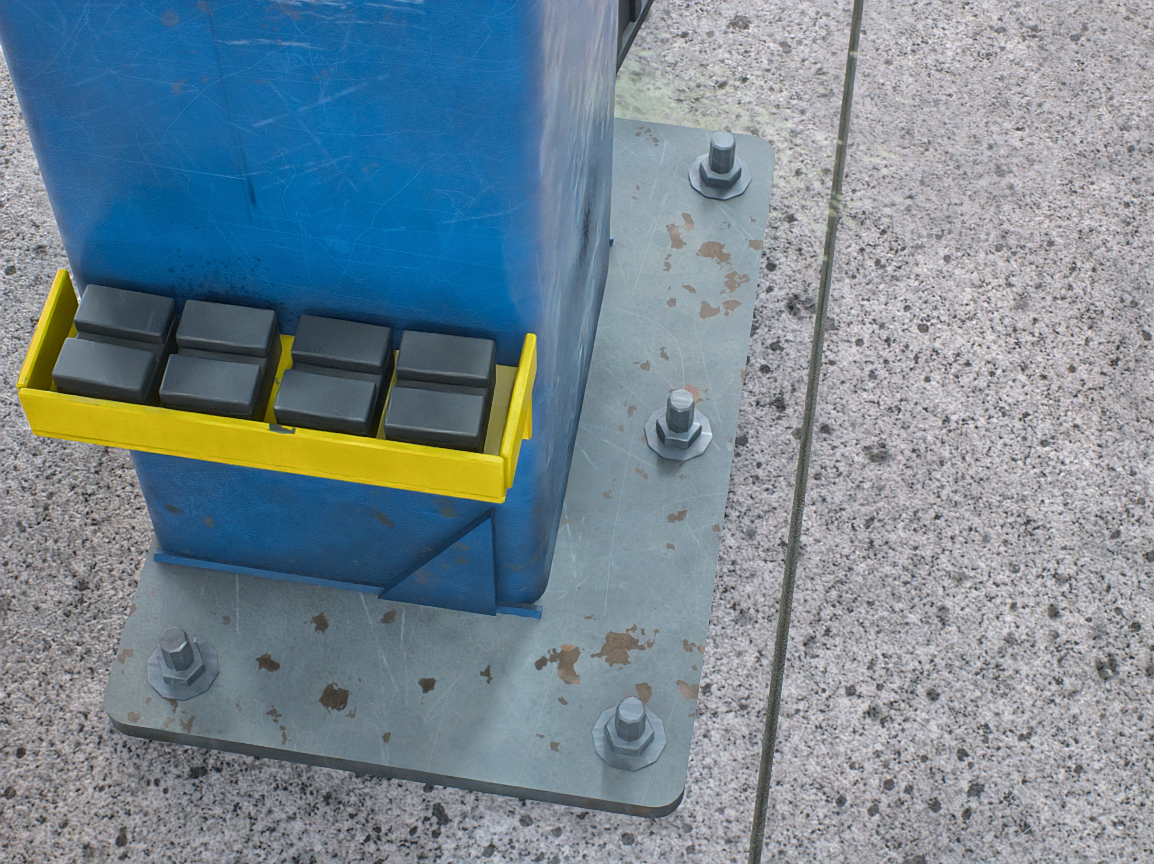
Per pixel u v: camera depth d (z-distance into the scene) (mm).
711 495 1439
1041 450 1483
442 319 1122
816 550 1437
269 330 1113
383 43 946
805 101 1657
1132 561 1436
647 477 1446
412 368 1101
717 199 1578
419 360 1103
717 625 1406
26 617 1404
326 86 977
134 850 1316
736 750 1357
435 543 1333
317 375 1098
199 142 1027
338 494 1300
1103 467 1476
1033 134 1641
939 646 1399
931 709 1374
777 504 1457
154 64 983
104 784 1340
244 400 1089
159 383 1123
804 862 1316
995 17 1708
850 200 1603
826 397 1505
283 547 1372
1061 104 1659
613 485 1442
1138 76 1676
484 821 1329
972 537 1444
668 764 1331
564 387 1313
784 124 1644
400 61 954
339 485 1291
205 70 981
